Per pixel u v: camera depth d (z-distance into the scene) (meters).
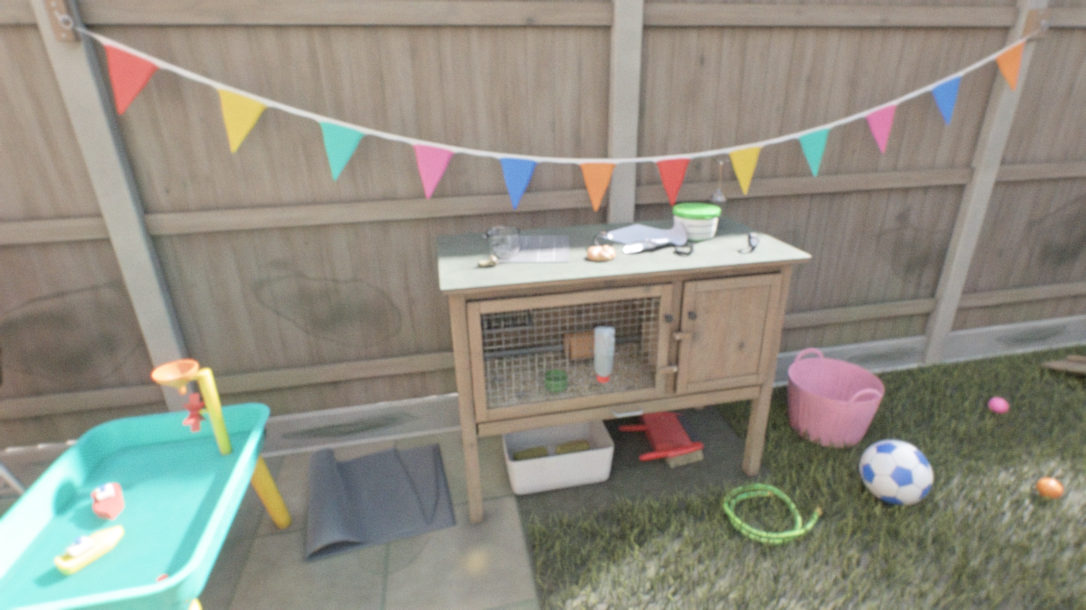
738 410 2.509
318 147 1.900
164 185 1.843
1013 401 2.531
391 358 2.241
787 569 1.688
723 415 2.443
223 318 2.049
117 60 1.602
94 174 1.744
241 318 2.065
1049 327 2.993
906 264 2.647
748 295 1.763
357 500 1.996
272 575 1.711
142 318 1.940
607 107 2.061
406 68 1.867
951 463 2.085
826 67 2.185
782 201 2.371
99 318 1.957
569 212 2.183
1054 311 2.988
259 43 1.749
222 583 1.686
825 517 1.809
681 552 1.772
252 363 2.139
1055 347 3.030
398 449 2.279
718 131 2.188
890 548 1.706
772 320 1.816
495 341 2.188
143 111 1.752
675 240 1.892
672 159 2.081
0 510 1.986
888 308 2.697
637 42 1.946
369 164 1.956
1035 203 2.674
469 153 2.016
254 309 2.062
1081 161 2.613
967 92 2.364
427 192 1.933
